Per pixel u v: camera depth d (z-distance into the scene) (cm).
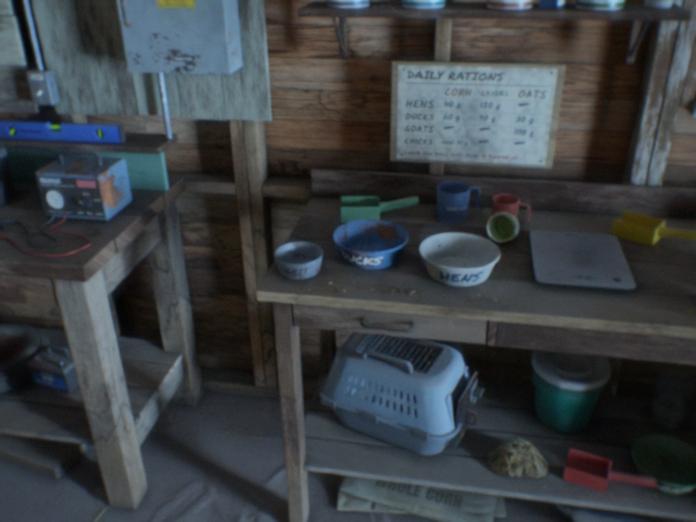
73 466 226.9
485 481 187.4
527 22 187.5
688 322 145.7
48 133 208.9
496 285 161.3
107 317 184.2
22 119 232.4
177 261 227.3
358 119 209.8
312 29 199.6
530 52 191.1
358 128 211.1
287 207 229.0
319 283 163.5
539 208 200.6
